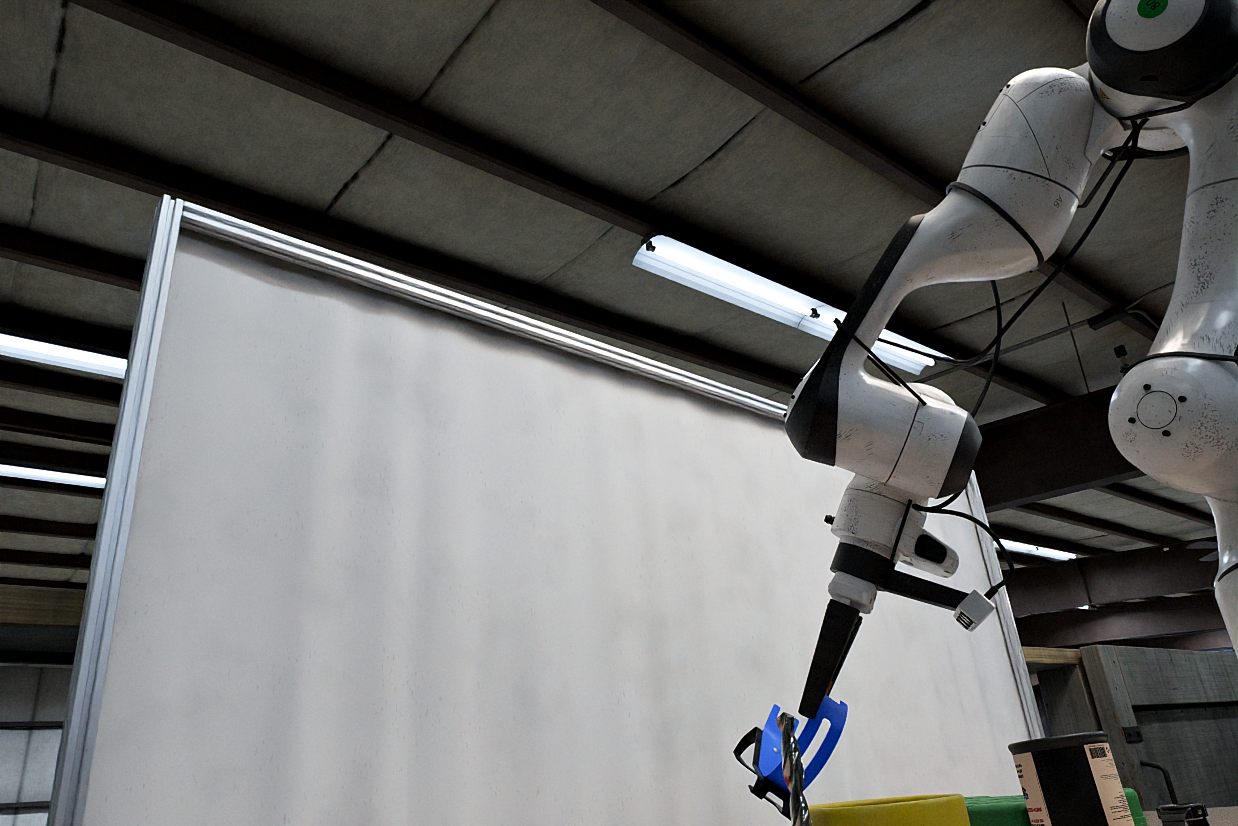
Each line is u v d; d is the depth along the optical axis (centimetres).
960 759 145.6
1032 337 539.9
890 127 348.4
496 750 88.5
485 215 395.6
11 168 356.7
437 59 308.3
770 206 395.2
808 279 478.2
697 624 114.5
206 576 75.7
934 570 85.6
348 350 94.2
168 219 83.3
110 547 69.4
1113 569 1255.4
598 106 326.5
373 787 78.2
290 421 86.6
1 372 549.5
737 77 299.1
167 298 82.4
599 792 94.9
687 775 104.0
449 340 104.0
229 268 88.1
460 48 303.0
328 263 93.5
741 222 409.6
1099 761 75.2
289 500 83.4
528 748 90.5
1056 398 647.7
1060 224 74.9
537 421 108.6
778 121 345.6
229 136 342.4
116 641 68.8
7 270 435.1
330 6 281.8
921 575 159.3
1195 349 60.5
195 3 281.4
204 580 75.4
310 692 77.6
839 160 368.8
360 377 94.1
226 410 82.5
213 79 312.2
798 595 131.6
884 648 141.1
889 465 78.6
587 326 485.8
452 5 284.0
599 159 357.8
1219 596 62.7
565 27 292.0
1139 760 185.0
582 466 111.7
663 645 108.9
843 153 366.4
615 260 439.5
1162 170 375.6
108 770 65.1
